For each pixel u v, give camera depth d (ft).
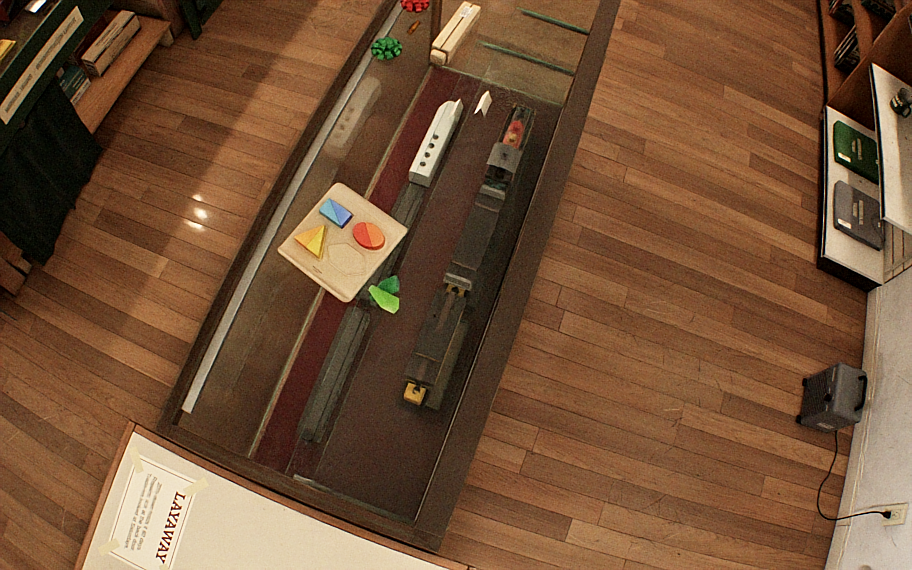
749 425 6.790
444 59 4.372
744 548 6.242
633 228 7.622
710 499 6.450
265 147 7.706
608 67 8.571
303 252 3.822
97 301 6.810
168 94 7.953
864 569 5.401
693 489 6.487
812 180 8.175
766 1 9.632
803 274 7.582
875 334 7.062
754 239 7.711
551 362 6.937
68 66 7.590
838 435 6.788
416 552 3.345
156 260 7.056
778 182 8.093
